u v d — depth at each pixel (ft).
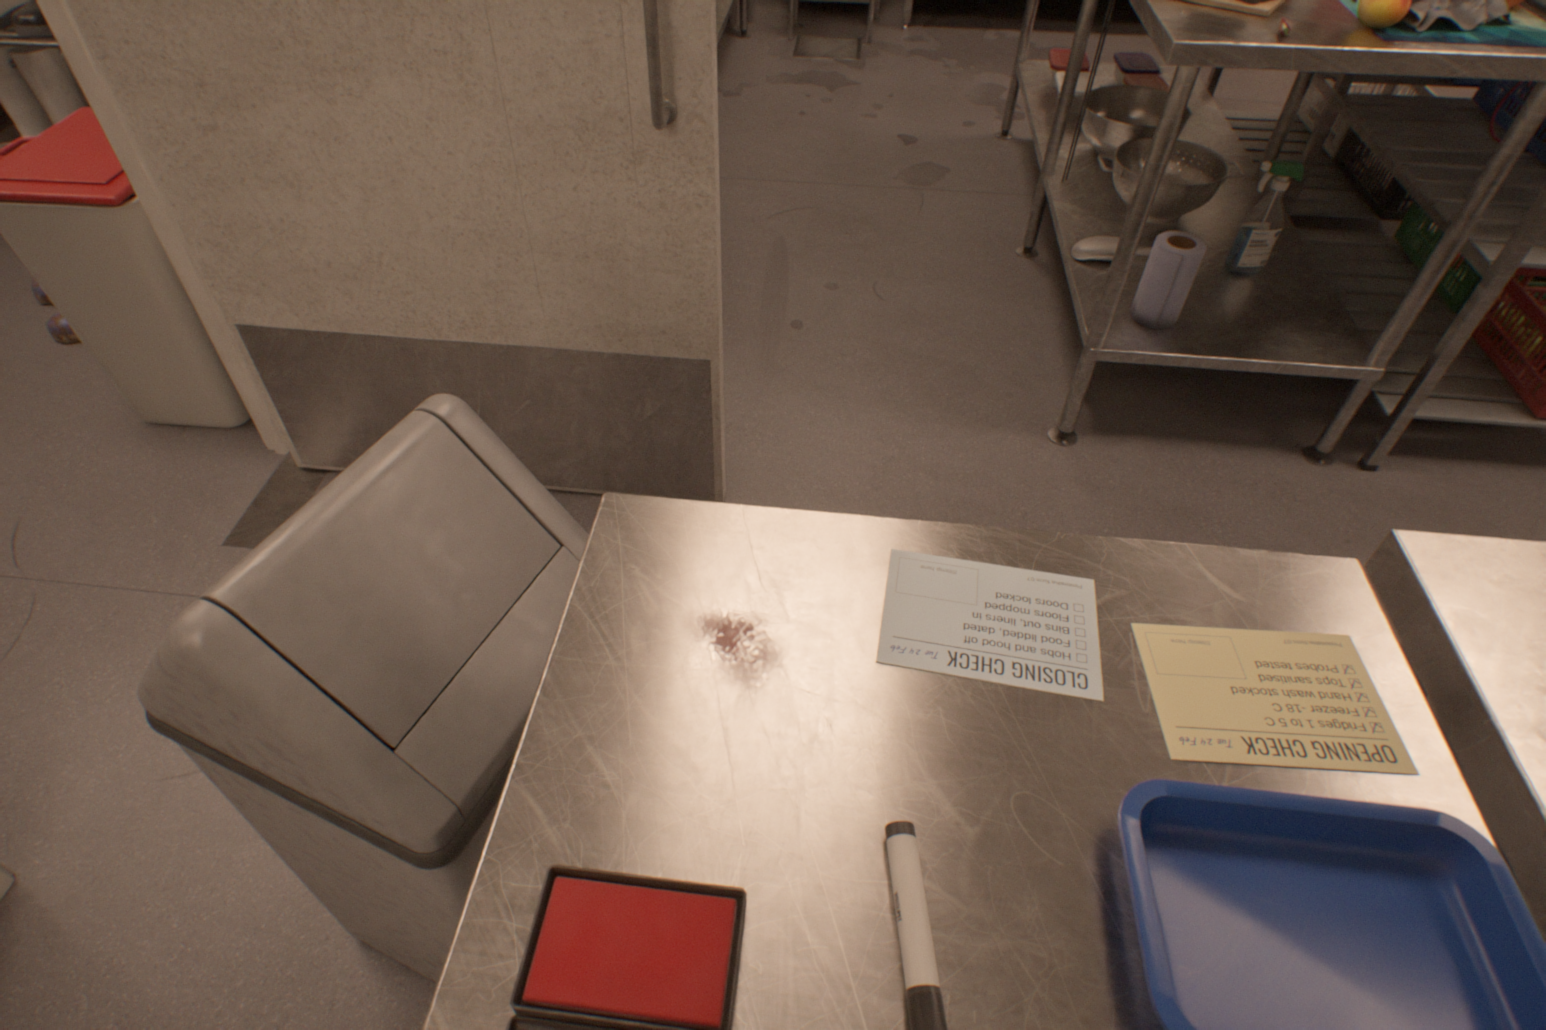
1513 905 1.498
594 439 6.111
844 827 1.693
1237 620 2.045
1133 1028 1.454
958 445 6.927
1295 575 2.141
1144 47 13.286
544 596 2.935
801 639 2.004
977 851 1.661
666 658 1.966
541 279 5.244
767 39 13.506
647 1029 1.415
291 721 2.335
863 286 8.560
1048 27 13.920
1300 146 9.744
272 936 4.343
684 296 5.208
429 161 4.796
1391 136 6.937
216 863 4.595
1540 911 1.705
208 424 7.022
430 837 2.512
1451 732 1.981
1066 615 2.049
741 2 13.232
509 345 5.619
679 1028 1.405
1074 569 2.153
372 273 5.360
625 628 2.024
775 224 9.424
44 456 6.807
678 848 1.664
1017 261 8.896
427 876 2.712
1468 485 6.620
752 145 10.820
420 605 2.637
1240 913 1.574
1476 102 7.311
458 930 1.559
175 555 6.097
